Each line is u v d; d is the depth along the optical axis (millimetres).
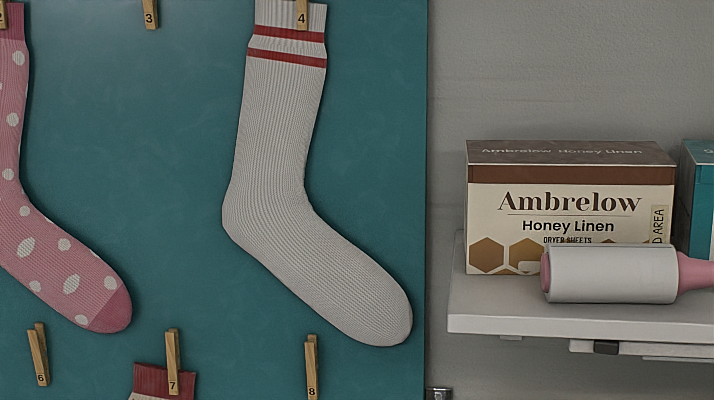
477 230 902
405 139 1004
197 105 1021
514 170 882
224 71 1008
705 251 899
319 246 1033
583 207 889
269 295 1071
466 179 930
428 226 1044
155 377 1106
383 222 1032
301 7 964
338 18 978
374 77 990
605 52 972
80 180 1061
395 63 984
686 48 961
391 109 997
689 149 923
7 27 1013
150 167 1047
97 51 1018
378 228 1034
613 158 895
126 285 1089
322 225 1027
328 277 1039
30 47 1026
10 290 1108
